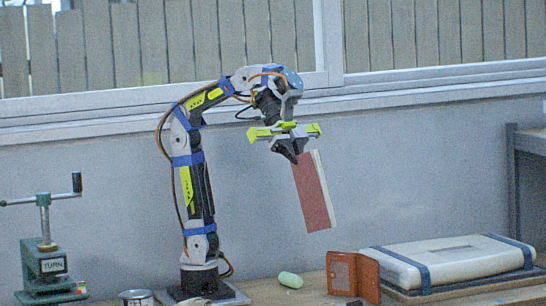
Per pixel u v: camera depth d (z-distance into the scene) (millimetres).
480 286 3095
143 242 3243
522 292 3087
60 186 3148
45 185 3134
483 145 3565
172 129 3099
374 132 3438
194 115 3132
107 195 3194
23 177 3112
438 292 3062
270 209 3357
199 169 3122
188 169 3094
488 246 3221
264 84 2949
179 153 3106
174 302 3120
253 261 3358
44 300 2795
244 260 3348
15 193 3110
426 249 3226
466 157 3550
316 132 2988
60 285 2819
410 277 3026
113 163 3189
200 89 3026
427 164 3508
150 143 3217
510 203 3603
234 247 3334
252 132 2890
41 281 2853
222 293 3122
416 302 3033
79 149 3154
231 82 2999
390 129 3454
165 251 3267
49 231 2829
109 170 3188
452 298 3069
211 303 2984
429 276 3039
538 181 3645
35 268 2811
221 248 3321
